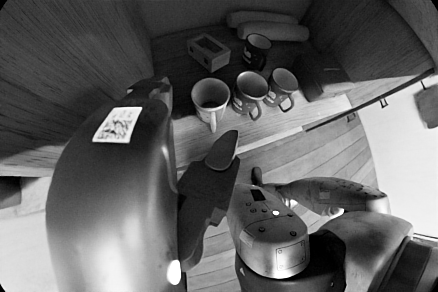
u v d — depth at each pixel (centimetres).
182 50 36.5
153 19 30.1
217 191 5.4
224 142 8.3
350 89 31.9
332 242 8.8
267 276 8.1
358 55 27.1
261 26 33.1
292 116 34.7
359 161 90.0
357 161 89.7
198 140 31.3
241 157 81.6
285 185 42.1
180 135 31.1
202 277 64.2
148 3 23.9
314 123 64.8
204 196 5.1
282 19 36.6
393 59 15.5
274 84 26.2
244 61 34.7
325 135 90.5
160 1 24.8
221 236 71.4
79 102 6.3
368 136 94.7
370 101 30.0
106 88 10.1
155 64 34.7
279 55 39.5
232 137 9.2
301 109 35.5
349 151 90.5
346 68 34.6
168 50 36.2
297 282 7.0
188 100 33.0
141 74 22.3
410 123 45.0
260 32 34.4
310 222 76.4
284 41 42.0
